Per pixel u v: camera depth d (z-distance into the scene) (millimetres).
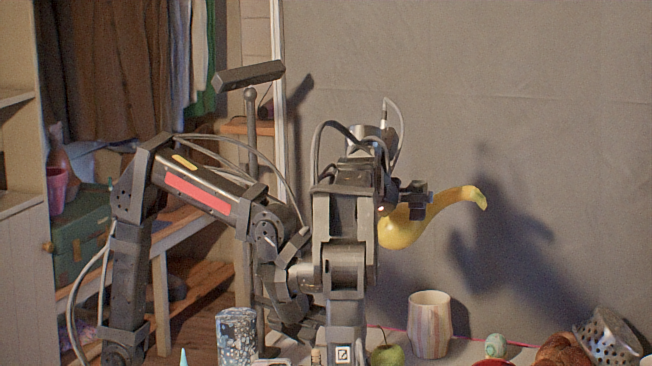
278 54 2394
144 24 4347
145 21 4345
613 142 2204
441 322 2274
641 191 2198
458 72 2289
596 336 2115
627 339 2131
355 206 1736
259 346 2310
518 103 2259
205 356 4510
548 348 2150
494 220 2319
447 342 2296
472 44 2266
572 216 2261
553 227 2275
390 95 2347
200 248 5202
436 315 2269
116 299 1983
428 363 2273
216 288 5208
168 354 4528
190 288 4873
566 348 2132
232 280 5169
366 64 2358
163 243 4458
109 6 4323
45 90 4425
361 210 1584
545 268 2295
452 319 2390
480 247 2335
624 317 2255
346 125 2400
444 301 2330
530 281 2313
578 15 2187
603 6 2167
